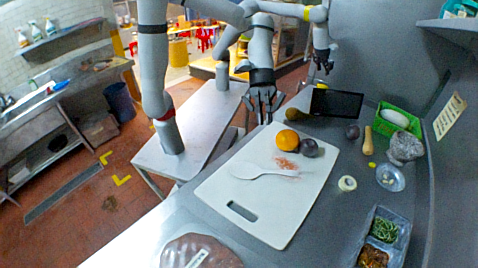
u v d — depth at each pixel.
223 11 0.402
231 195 0.470
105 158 1.638
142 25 0.365
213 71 2.677
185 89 2.736
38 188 1.239
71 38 1.310
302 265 0.330
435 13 0.379
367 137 0.625
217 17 0.422
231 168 0.526
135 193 1.359
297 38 2.927
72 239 0.945
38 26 0.929
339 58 0.870
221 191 0.479
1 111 0.917
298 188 0.483
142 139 1.868
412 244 0.299
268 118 0.495
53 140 1.434
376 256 0.294
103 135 1.740
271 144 0.617
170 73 3.288
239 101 1.134
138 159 0.765
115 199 1.294
